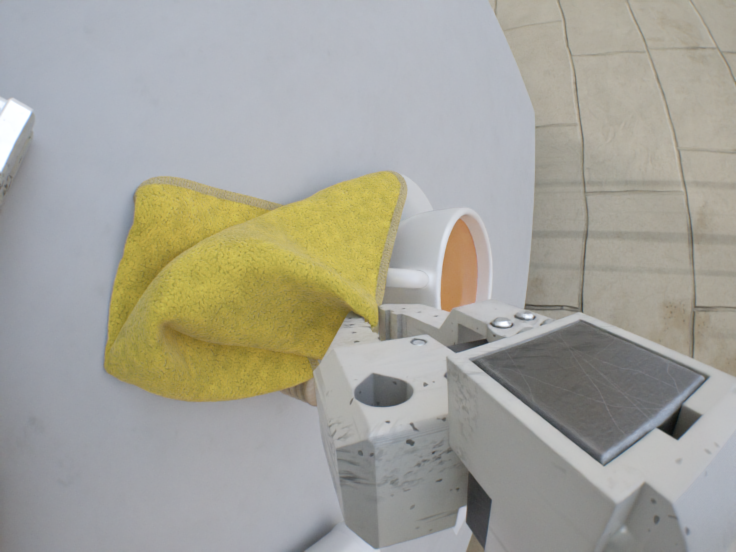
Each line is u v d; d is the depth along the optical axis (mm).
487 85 469
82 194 106
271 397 186
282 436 192
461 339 108
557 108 902
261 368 161
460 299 233
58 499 88
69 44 89
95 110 105
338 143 222
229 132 159
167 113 132
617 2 846
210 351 145
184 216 134
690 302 562
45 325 95
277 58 177
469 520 60
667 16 711
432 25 328
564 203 818
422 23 310
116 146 115
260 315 140
